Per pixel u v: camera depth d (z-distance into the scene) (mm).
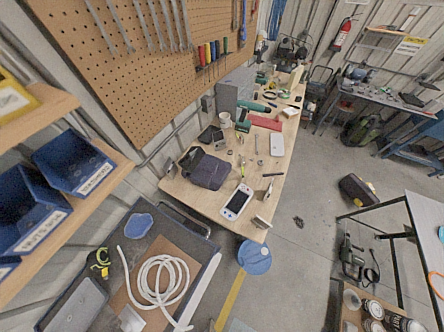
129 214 598
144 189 678
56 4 194
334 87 1933
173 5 367
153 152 627
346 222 1358
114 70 330
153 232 552
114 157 321
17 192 236
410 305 894
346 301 847
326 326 882
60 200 230
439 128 1226
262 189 723
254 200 689
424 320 831
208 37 597
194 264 478
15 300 298
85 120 325
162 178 780
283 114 1089
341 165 1818
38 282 341
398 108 1321
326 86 1986
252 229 606
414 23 1097
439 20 998
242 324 930
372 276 1044
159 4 346
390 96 1408
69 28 221
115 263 476
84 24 237
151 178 700
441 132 1238
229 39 758
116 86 354
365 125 1725
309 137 2169
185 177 768
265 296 1038
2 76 174
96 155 322
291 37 1655
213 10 541
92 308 387
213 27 593
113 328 360
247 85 948
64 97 160
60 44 221
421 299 907
